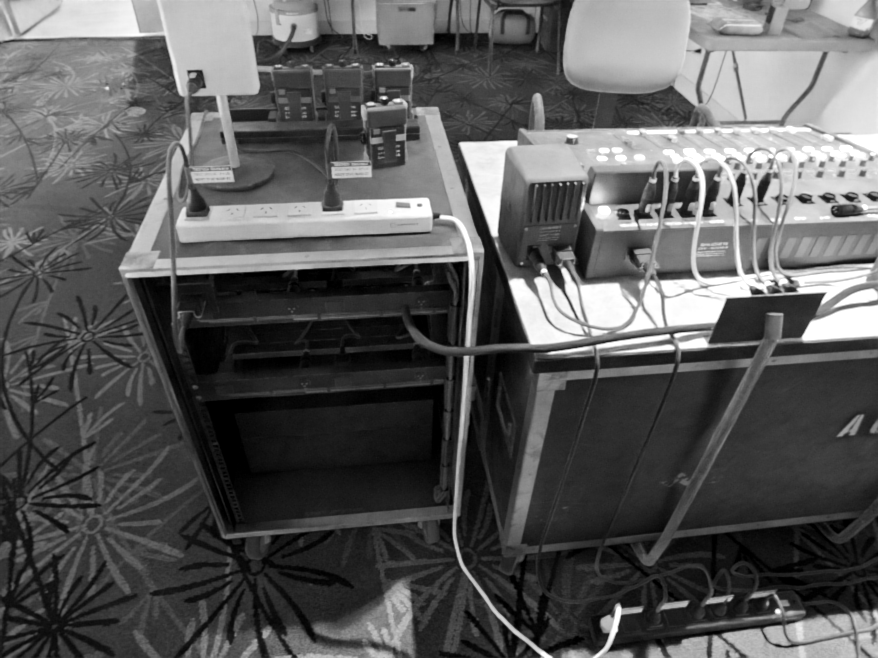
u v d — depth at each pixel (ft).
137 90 12.482
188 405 3.575
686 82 12.918
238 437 5.073
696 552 4.984
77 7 17.384
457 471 4.157
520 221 3.476
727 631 4.501
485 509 5.245
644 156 4.379
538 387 3.274
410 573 4.790
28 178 9.524
